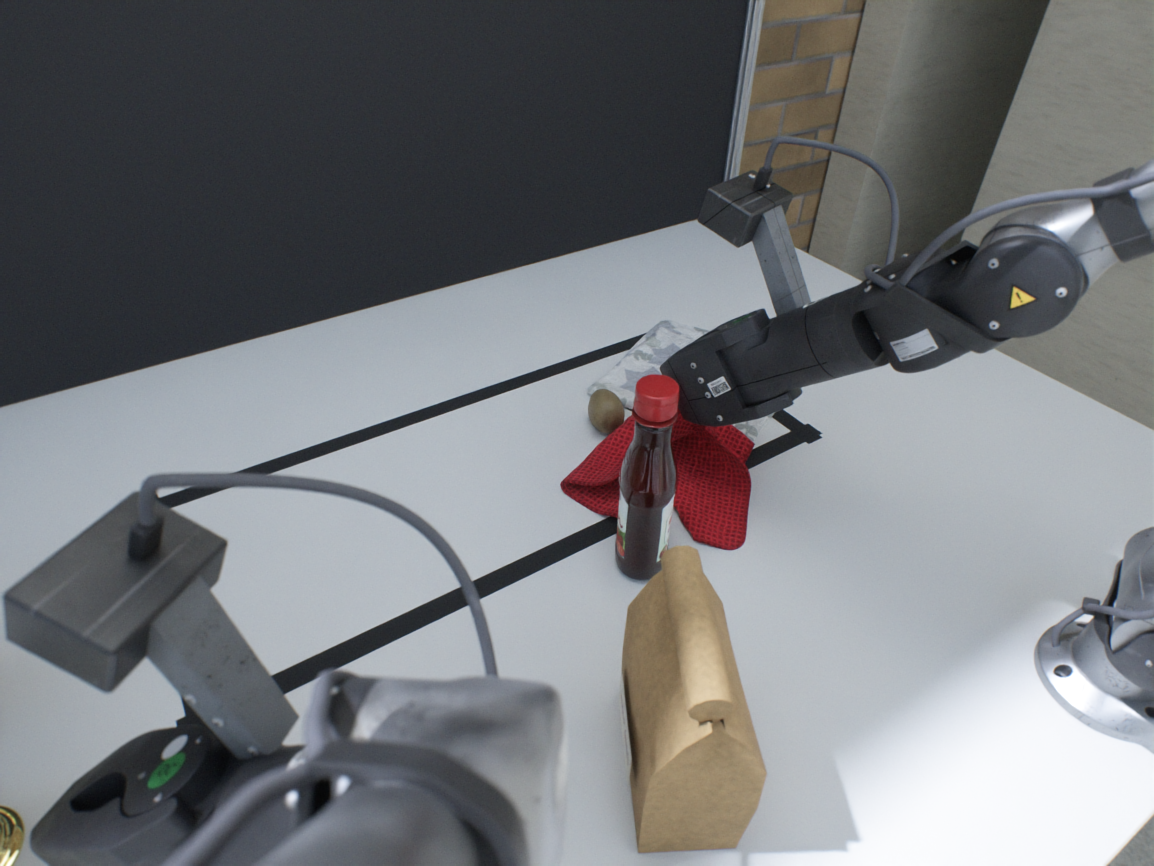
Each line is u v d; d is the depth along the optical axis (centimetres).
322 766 15.9
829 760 53.9
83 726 55.3
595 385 88.9
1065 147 117.4
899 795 52.0
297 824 16.0
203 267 89.6
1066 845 49.5
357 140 91.2
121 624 27.1
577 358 95.2
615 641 61.7
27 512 72.6
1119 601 52.6
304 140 87.8
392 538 70.5
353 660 60.0
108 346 88.6
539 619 63.4
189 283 89.7
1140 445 82.7
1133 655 50.0
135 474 77.1
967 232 136.2
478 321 102.2
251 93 82.1
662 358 94.7
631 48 104.8
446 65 92.0
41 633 26.7
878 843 49.5
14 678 58.4
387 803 14.5
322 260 97.3
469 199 104.1
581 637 62.0
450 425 84.1
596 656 60.6
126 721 55.7
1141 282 114.5
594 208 117.0
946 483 77.4
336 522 72.0
